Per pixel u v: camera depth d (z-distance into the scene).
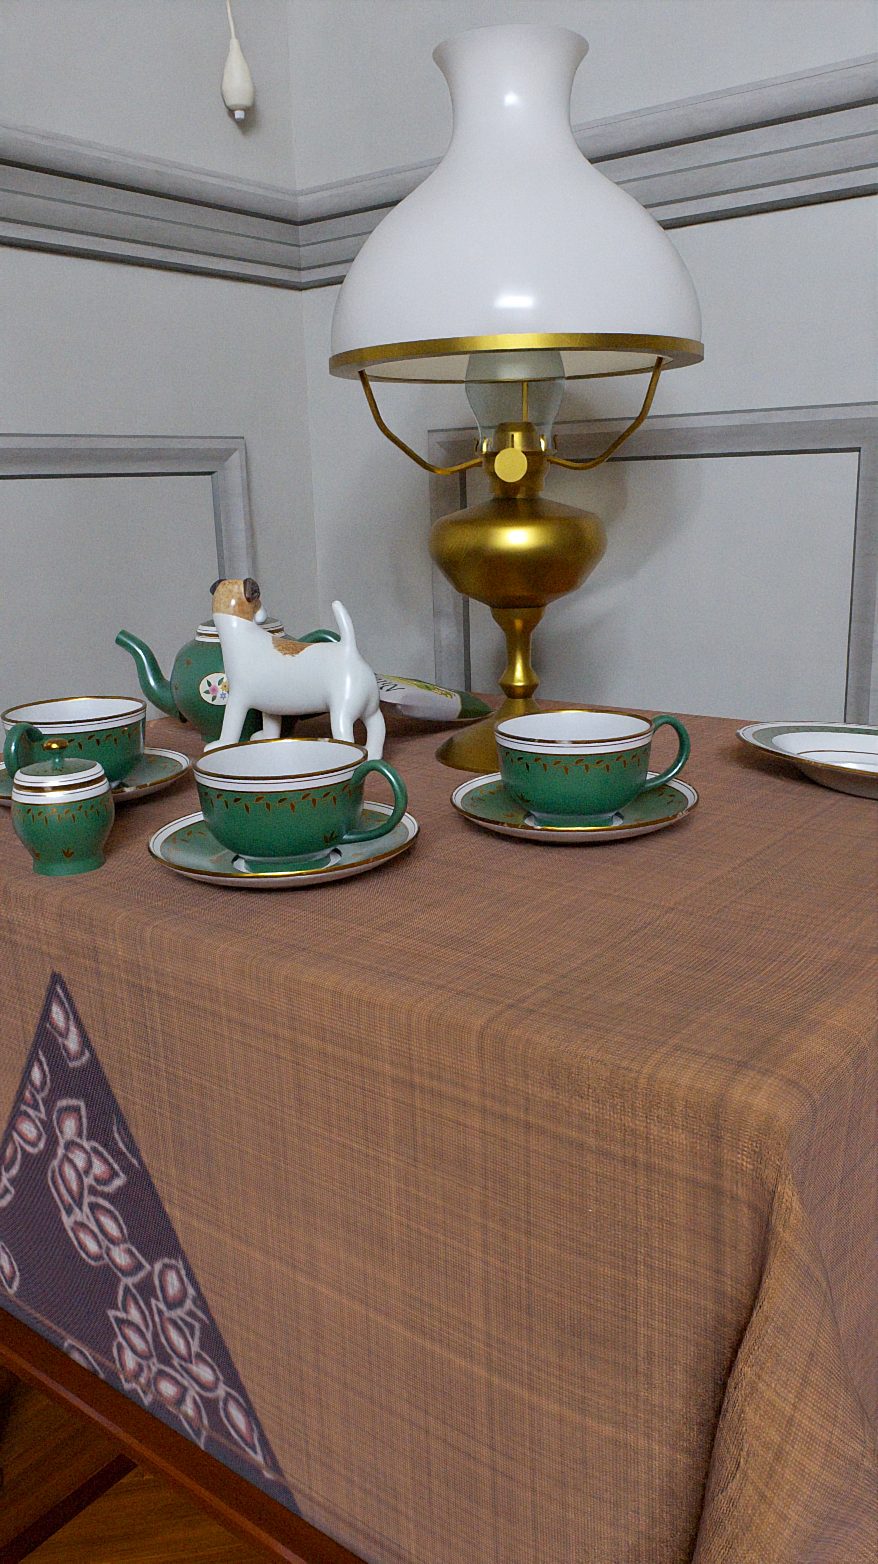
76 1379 0.800
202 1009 0.545
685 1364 0.426
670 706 1.105
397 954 0.515
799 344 0.963
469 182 0.720
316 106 1.204
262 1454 0.598
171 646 1.189
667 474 1.057
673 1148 0.401
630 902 0.571
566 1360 0.454
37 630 1.066
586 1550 0.475
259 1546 0.679
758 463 1.005
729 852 0.641
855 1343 0.474
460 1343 0.488
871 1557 0.408
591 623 1.138
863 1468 0.388
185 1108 0.572
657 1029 0.431
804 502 0.988
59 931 0.603
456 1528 0.517
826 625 0.999
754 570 1.027
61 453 1.047
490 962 0.504
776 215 0.952
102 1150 0.626
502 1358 0.475
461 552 0.798
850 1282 0.457
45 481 1.053
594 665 1.146
